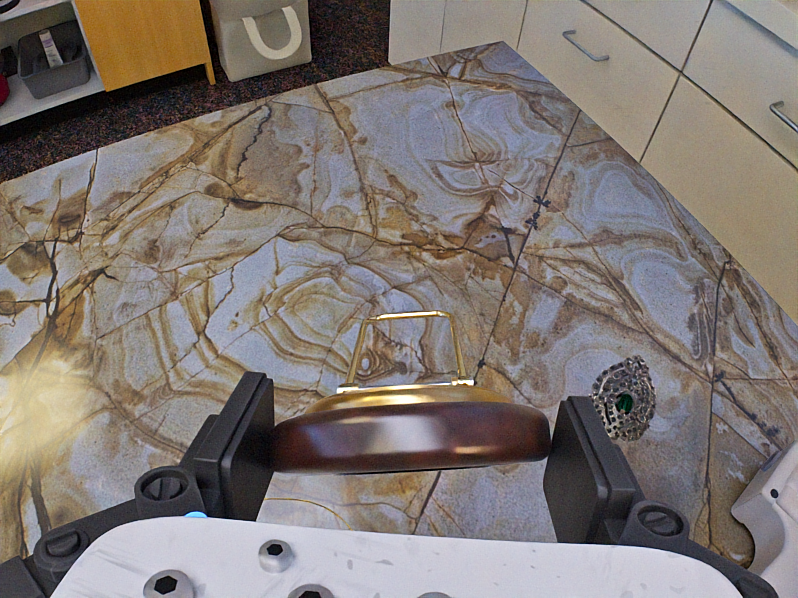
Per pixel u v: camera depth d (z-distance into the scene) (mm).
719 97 786
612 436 345
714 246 456
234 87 1836
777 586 256
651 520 104
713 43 757
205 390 352
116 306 385
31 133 1665
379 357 375
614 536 106
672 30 813
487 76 579
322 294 402
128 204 443
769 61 688
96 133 1671
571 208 469
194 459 107
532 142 518
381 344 381
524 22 1125
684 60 817
